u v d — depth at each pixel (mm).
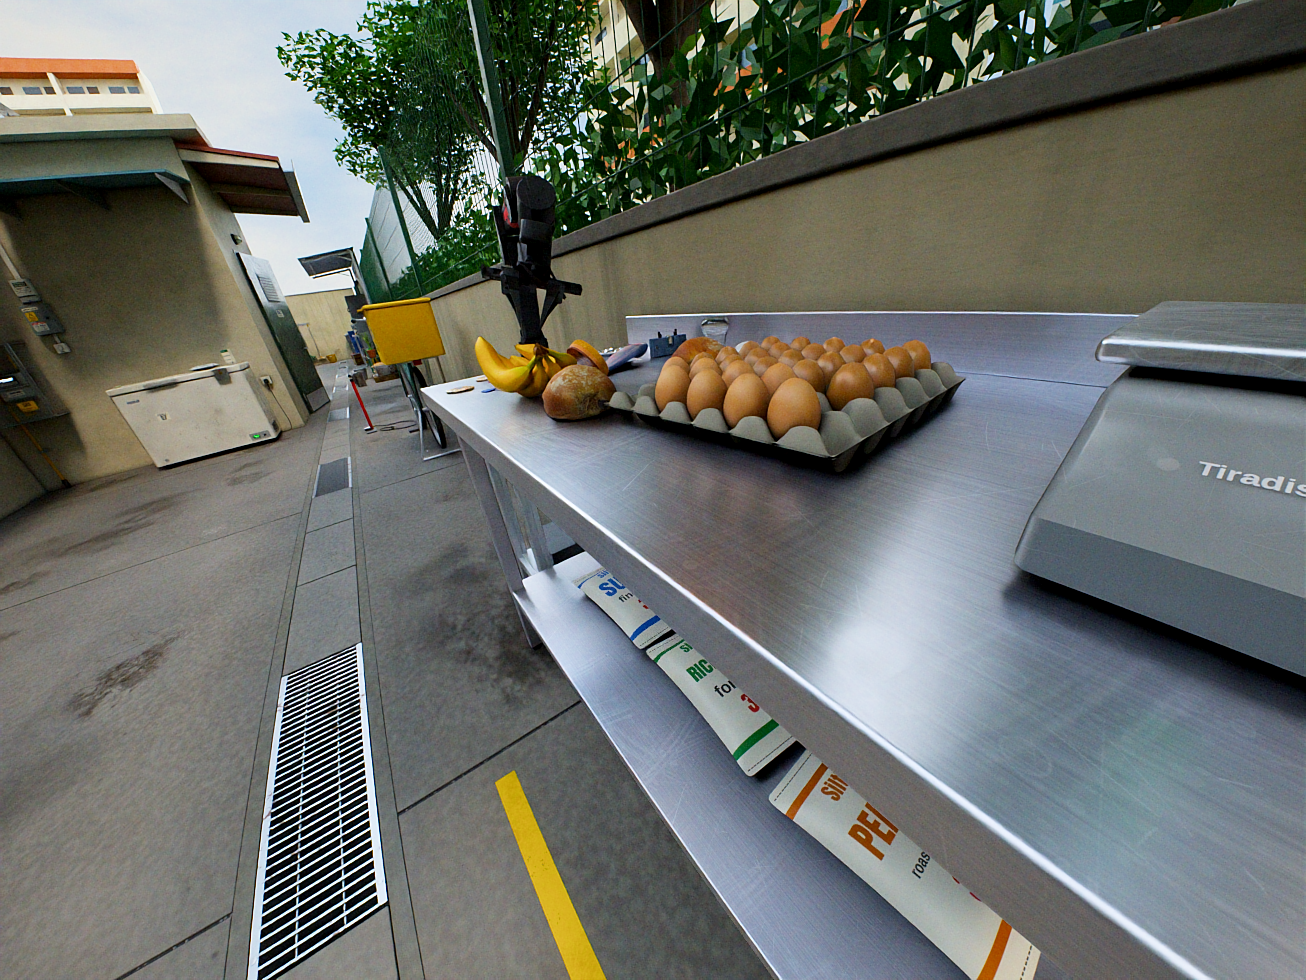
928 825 127
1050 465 289
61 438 3720
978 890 119
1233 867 91
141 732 1144
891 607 186
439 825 873
